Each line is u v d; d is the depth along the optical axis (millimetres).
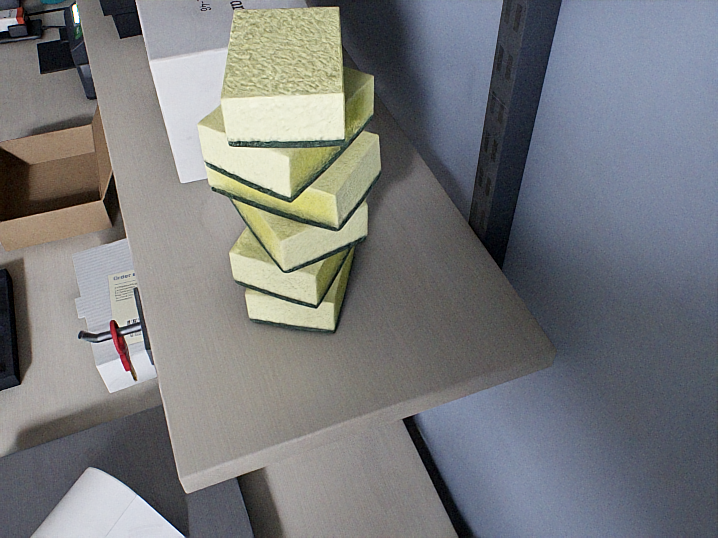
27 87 1489
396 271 502
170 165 586
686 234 345
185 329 468
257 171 366
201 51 493
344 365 447
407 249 517
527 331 465
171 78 498
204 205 552
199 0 544
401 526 837
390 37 651
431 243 521
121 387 968
